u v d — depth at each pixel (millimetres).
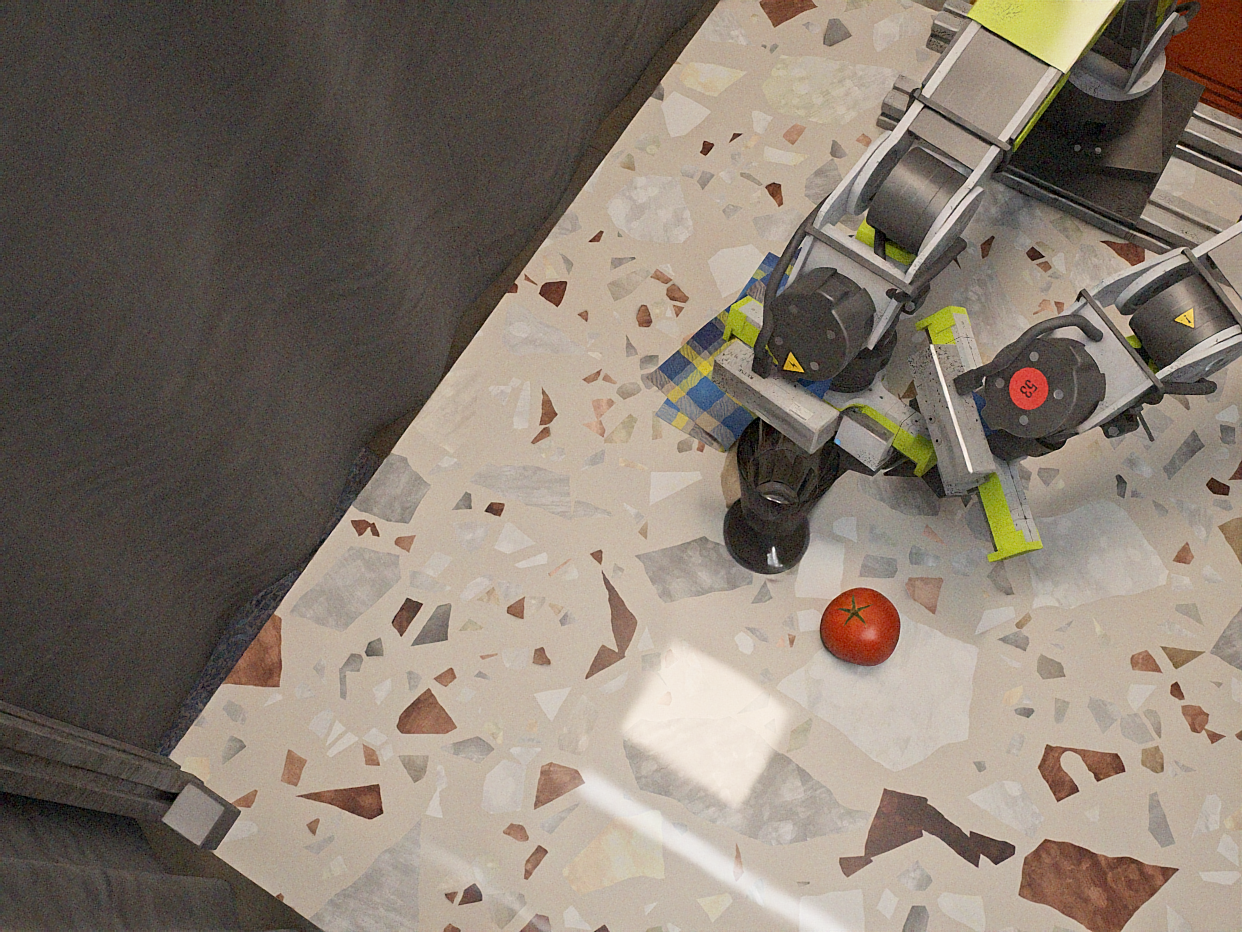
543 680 951
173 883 788
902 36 1200
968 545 987
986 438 792
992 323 1069
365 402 984
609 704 942
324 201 752
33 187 532
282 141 686
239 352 761
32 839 725
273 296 782
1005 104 680
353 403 970
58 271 572
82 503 709
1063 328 721
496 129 941
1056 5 670
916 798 909
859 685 944
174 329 680
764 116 1164
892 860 892
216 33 596
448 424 1041
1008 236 1104
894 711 935
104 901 678
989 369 709
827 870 890
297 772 927
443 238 965
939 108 688
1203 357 670
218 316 721
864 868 890
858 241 755
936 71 691
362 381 955
